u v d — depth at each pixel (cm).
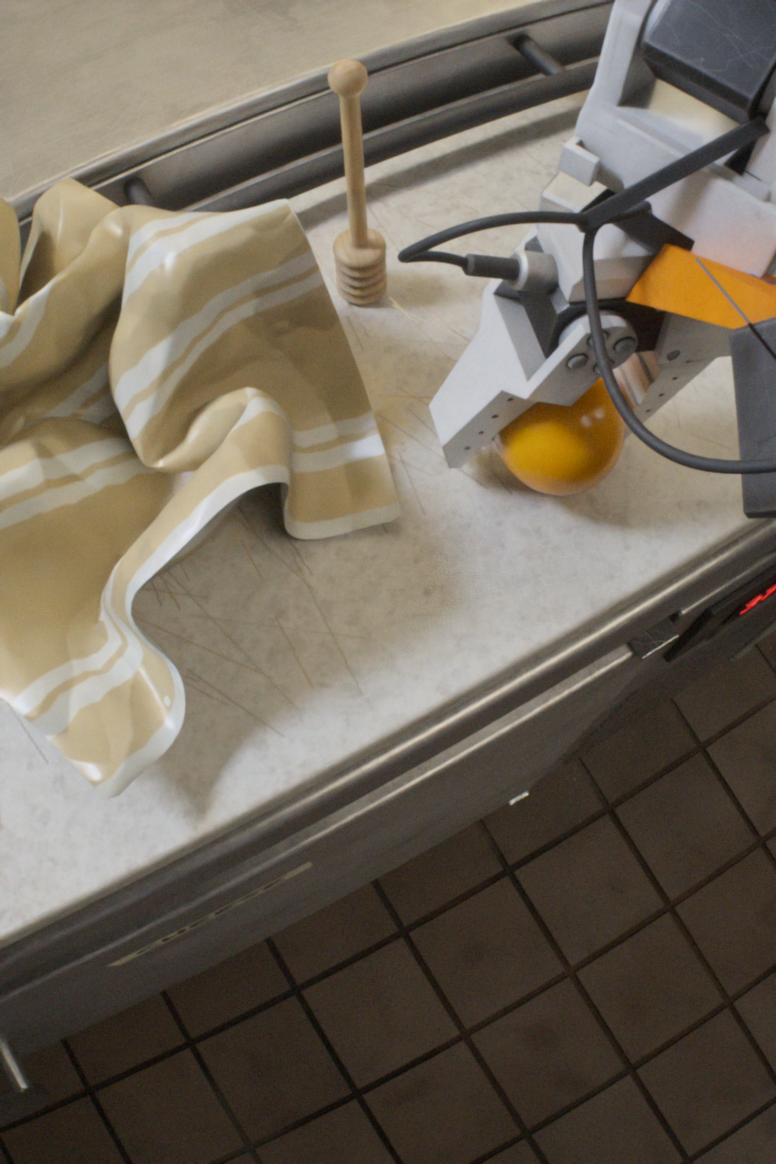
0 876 27.1
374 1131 101.1
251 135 37.1
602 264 22.8
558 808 116.8
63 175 33.9
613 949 109.5
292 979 109.1
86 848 27.5
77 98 35.8
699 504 31.9
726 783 117.6
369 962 109.6
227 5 38.2
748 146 20.4
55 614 29.1
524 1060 104.4
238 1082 103.6
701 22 17.0
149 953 52.2
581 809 116.7
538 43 40.3
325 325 30.8
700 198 20.0
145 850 27.5
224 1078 103.8
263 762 28.6
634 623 32.3
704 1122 100.2
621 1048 104.6
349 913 112.0
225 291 27.5
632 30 18.1
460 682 29.5
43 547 29.2
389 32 37.0
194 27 37.5
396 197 37.5
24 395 31.2
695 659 74.2
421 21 37.3
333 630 30.2
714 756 118.9
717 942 109.3
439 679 29.6
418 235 36.6
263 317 29.4
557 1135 100.4
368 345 34.5
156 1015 106.8
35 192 33.7
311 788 29.9
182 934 51.5
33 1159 98.7
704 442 32.8
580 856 114.3
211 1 38.4
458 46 38.3
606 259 22.8
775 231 19.2
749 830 114.9
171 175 36.7
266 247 26.8
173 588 30.9
